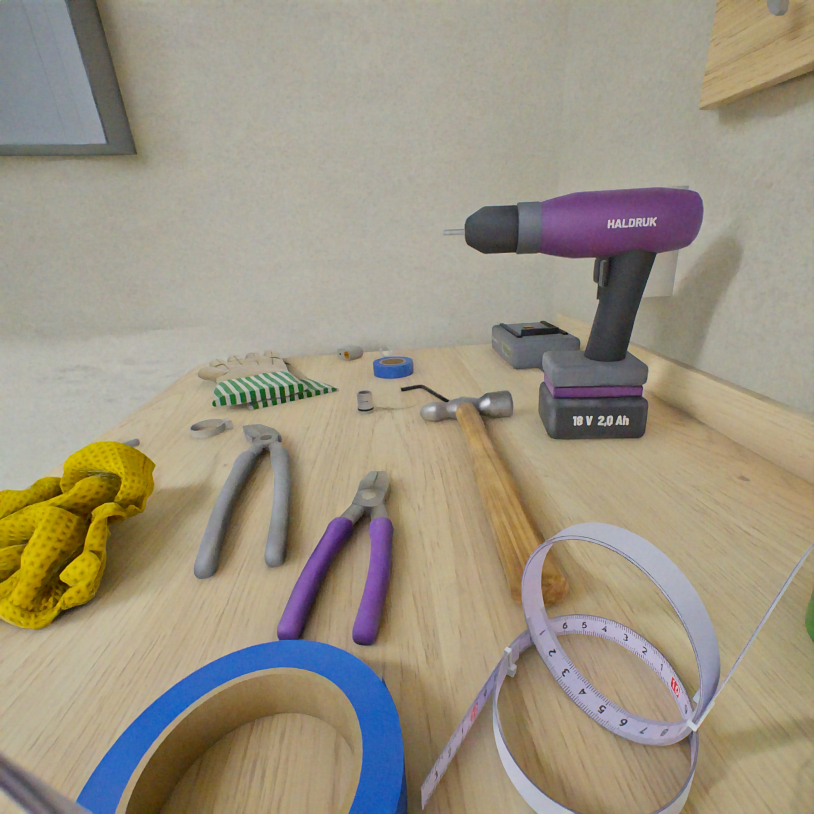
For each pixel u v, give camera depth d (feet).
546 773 0.604
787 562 0.947
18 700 0.747
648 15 1.821
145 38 2.387
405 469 1.400
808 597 0.860
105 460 1.134
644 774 0.599
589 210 1.301
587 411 1.482
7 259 2.691
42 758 0.661
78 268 2.736
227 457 1.539
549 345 2.280
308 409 1.935
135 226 2.682
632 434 1.498
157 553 1.075
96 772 0.560
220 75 2.463
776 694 0.691
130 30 2.372
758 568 0.934
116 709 0.720
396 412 1.852
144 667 0.787
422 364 2.509
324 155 2.633
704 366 1.637
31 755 0.667
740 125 1.410
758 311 1.387
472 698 0.703
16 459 3.122
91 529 0.944
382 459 1.470
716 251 1.538
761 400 1.348
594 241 1.332
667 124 1.743
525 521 0.986
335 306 2.939
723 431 1.504
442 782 0.600
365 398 1.833
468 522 1.129
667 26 1.714
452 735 0.610
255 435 1.589
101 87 2.283
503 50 2.529
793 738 0.635
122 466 1.122
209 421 1.799
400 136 2.631
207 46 2.417
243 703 0.671
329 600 0.908
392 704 0.614
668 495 1.196
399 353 2.766
